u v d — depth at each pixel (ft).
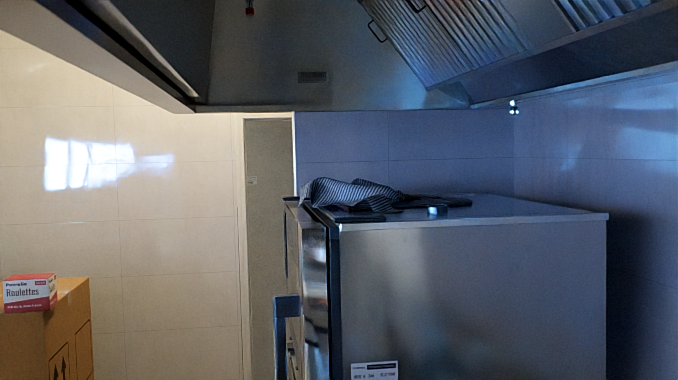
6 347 7.291
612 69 4.487
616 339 5.735
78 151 10.875
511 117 7.803
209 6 6.479
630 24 3.724
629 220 5.475
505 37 4.949
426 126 7.662
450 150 7.722
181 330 11.307
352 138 7.546
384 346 4.629
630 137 5.420
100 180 10.955
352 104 7.303
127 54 3.221
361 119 7.547
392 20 6.905
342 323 4.574
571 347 4.834
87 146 10.891
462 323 4.701
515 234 4.715
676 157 4.841
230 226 11.313
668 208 4.954
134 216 11.072
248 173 15.664
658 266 5.101
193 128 11.117
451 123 7.703
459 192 7.771
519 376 4.790
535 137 7.234
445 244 4.645
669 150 4.919
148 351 11.250
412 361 4.665
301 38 7.315
